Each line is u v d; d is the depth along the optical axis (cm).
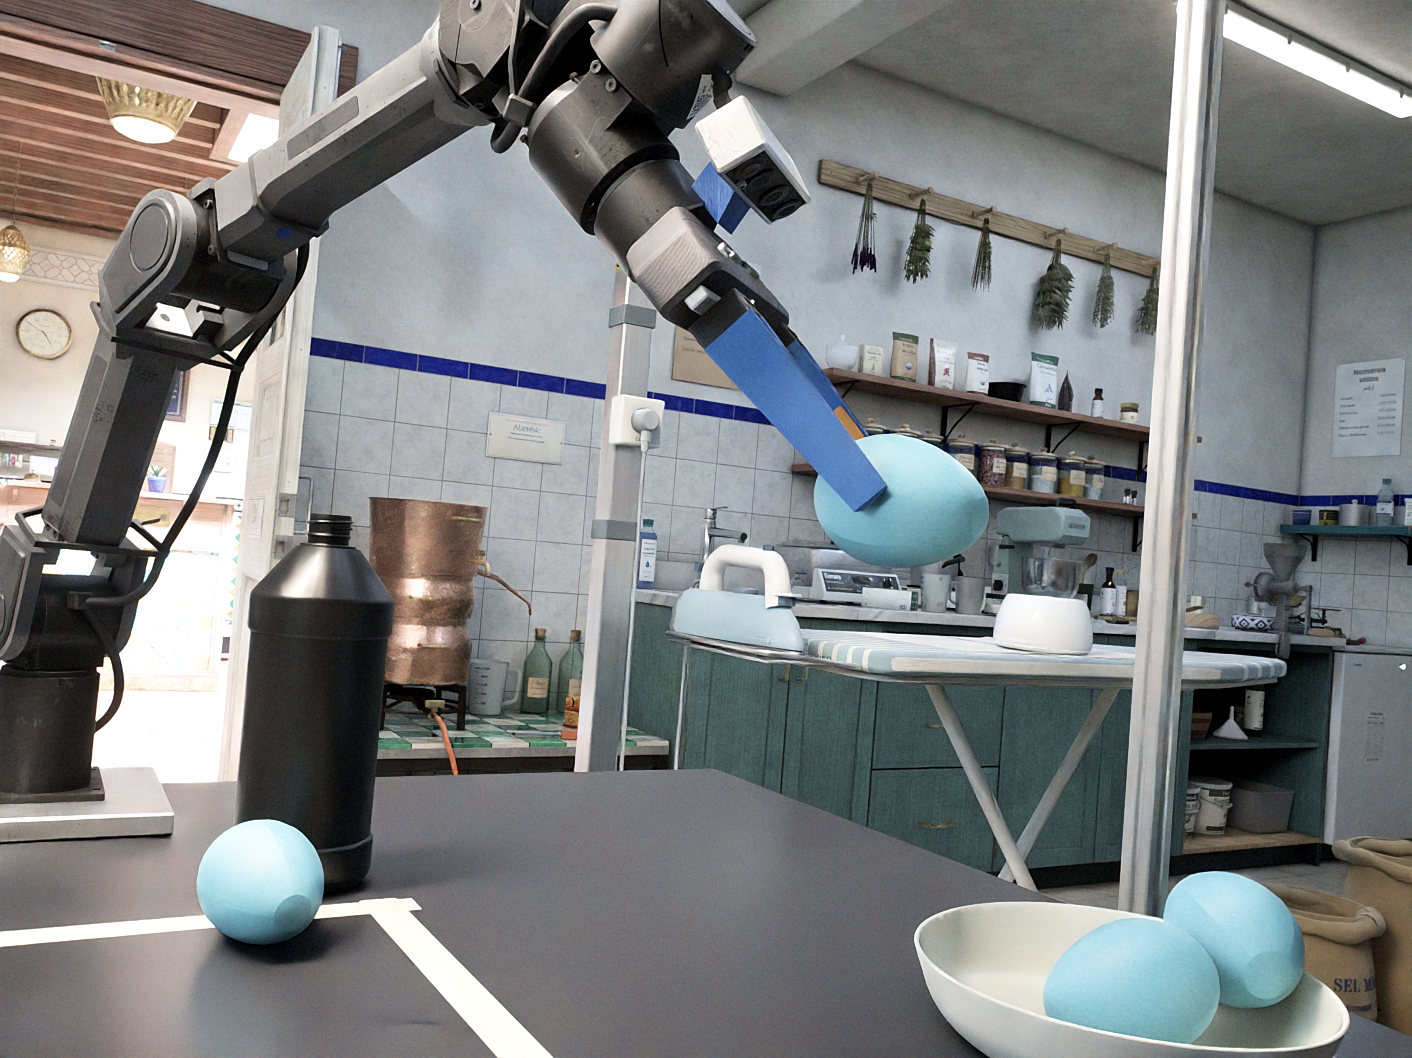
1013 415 425.7
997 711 351.5
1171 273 69.0
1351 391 506.1
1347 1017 49.0
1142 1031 50.0
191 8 290.7
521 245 336.7
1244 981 52.1
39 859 69.2
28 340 788.6
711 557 171.8
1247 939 52.3
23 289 789.3
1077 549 452.7
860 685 326.4
